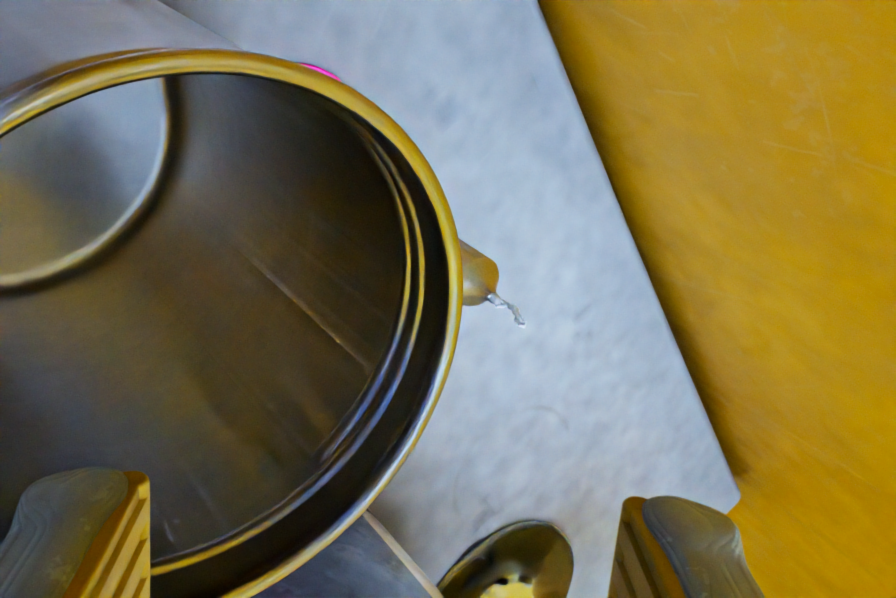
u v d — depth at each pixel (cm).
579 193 39.3
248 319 23.9
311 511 19.3
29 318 26.8
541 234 39.0
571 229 39.9
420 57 32.6
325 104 15.9
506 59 34.6
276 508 19.6
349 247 21.1
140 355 24.9
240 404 22.3
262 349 23.1
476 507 43.8
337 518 19.0
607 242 41.4
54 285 28.4
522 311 40.3
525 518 46.1
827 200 30.7
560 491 46.7
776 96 29.0
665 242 41.8
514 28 34.2
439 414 40.0
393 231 19.2
